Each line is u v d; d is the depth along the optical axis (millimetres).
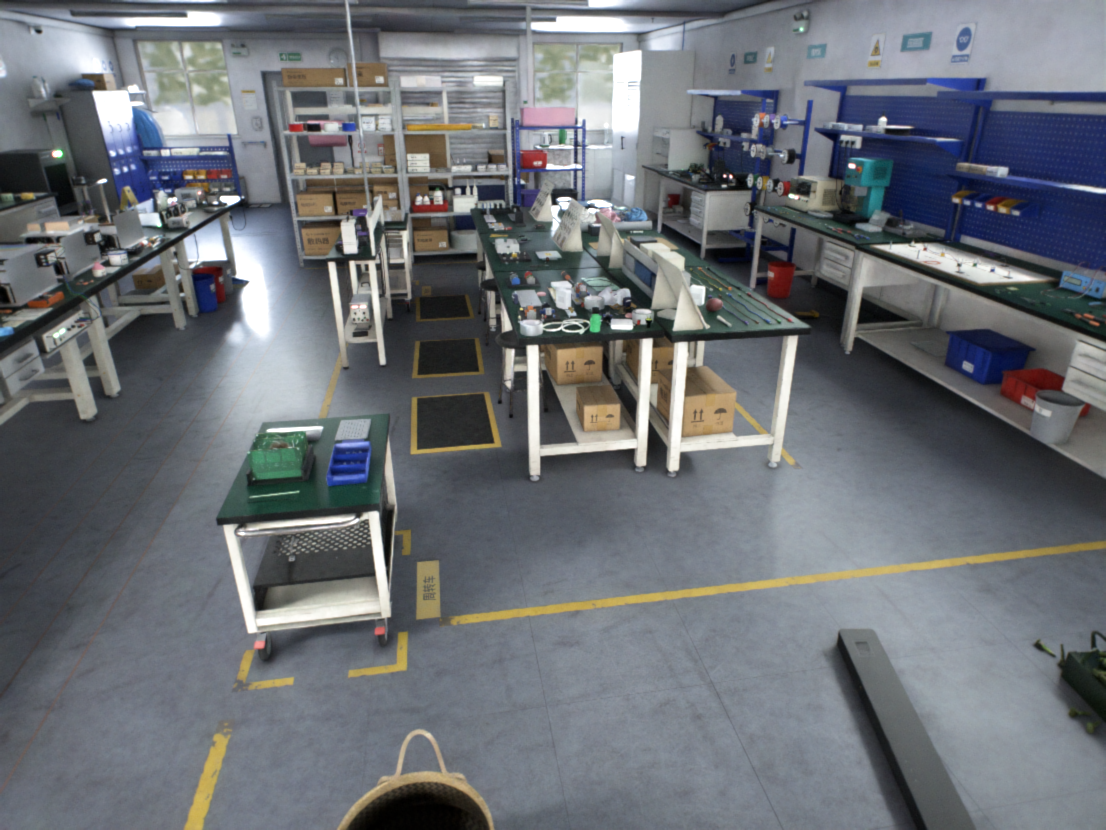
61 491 3528
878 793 2008
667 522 3263
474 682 2386
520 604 2747
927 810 1893
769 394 4622
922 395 4601
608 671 2430
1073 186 4063
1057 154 4258
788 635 2588
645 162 10416
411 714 2265
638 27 10999
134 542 3129
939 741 2167
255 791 2018
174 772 2075
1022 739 2173
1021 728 2210
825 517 3298
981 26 4823
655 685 2373
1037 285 4007
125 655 2504
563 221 5197
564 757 2118
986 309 4962
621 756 2121
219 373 4987
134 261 4622
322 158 12352
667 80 10007
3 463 3793
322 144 8222
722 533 3181
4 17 8176
